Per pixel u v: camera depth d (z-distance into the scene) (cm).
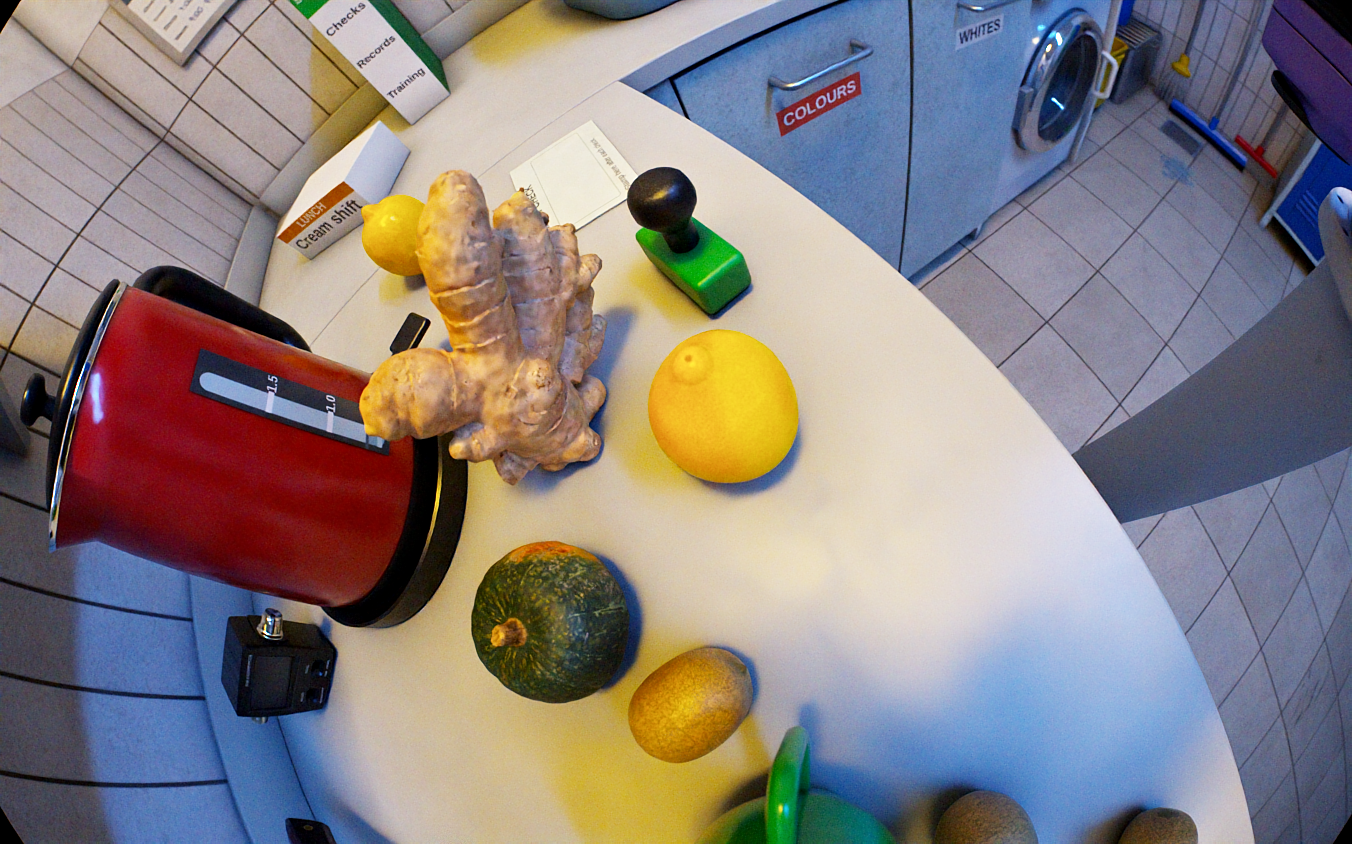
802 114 49.7
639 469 22.0
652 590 19.9
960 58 50.1
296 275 49.0
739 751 16.3
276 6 35.8
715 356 14.6
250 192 59.3
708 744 13.4
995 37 47.9
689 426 15.1
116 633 15.5
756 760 15.9
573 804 17.3
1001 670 13.9
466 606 22.8
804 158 56.4
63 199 16.9
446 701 21.2
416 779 20.1
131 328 9.5
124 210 28.9
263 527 14.9
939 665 14.9
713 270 20.8
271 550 15.5
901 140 61.5
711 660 15.0
